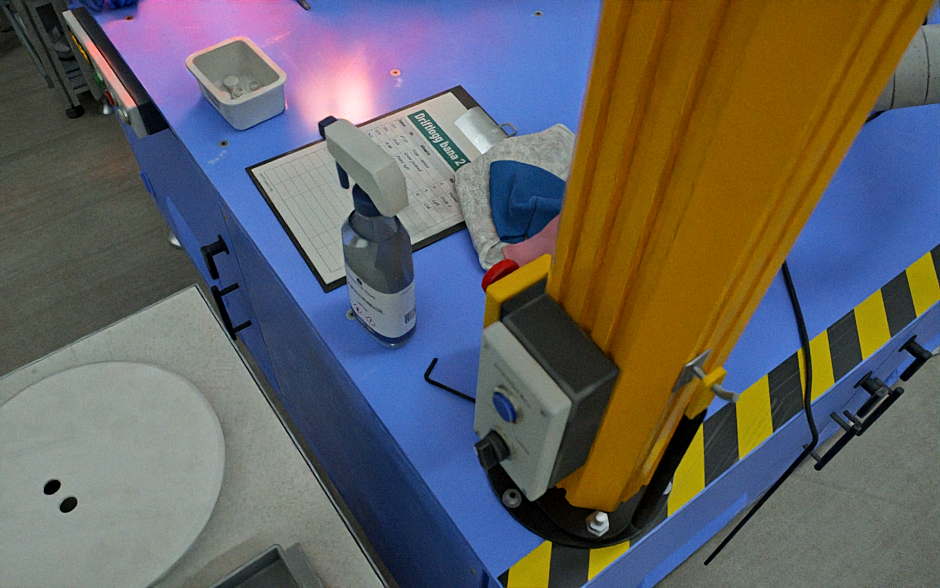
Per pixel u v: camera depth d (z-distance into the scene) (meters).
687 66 0.339
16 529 0.688
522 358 0.509
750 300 0.481
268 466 0.773
